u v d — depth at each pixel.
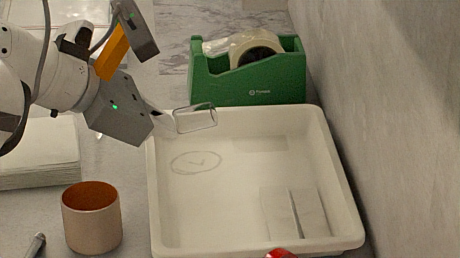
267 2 0.786
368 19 1.376
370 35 1.371
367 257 1.437
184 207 1.494
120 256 1.392
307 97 1.819
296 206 1.504
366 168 1.455
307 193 1.536
